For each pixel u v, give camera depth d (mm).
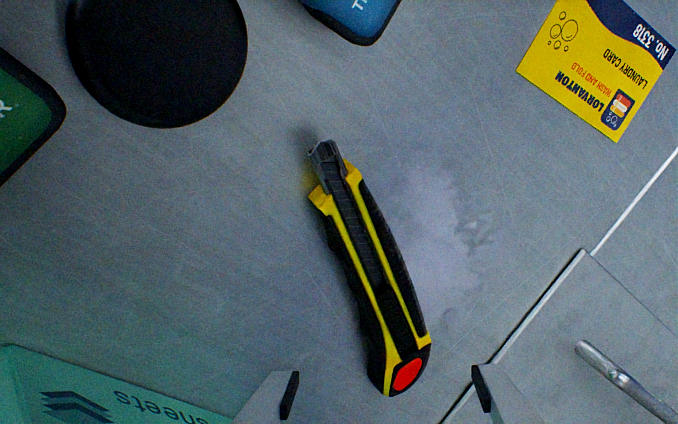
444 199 395
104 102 286
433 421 465
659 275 512
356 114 349
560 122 412
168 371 359
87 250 317
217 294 354
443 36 354
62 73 285
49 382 311
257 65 317
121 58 281
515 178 413
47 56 280
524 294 456
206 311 355
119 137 304
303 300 379
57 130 272
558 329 478
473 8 356
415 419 456
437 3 346
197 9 286
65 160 298
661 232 494
